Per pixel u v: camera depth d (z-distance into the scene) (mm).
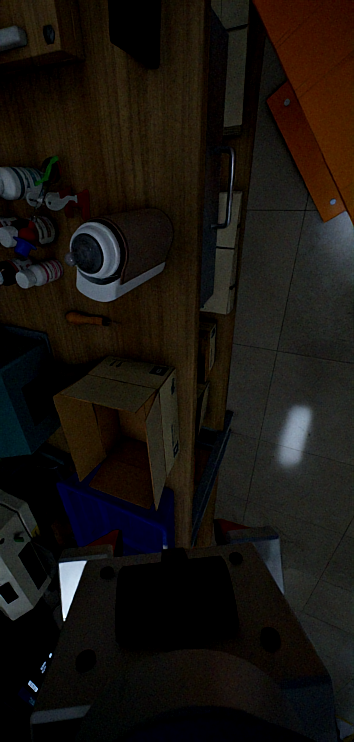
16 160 524
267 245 1204
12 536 787
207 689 71
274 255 1212
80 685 88
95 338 664
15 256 639
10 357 662
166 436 629
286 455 1710
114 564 143
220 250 1054
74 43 384
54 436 960
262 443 1738
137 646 99
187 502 841
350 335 1248
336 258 1131
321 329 1283
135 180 459
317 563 2082
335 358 1321
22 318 732
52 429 806
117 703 74
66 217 541
